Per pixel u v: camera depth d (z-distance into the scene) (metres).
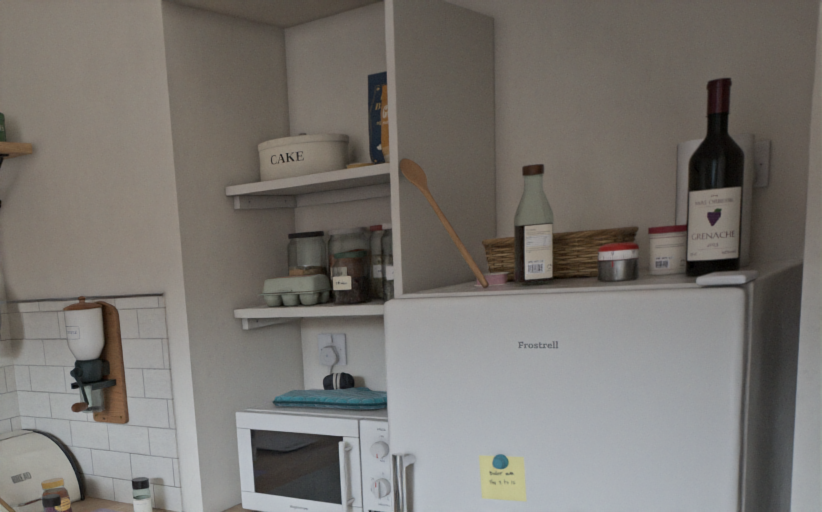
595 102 1.862
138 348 2.202
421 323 1.522
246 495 2.175
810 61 1.622
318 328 2.418
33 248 2.398
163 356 2.151
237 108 2.179
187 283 2.081
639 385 1.316
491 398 1.468
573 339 1.364
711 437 1.268
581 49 1.860
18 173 2.376
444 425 1.533
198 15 2.049
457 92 1.846
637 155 1.831
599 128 1.867
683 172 1.575
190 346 2.104
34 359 2.478
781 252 1.706
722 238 1.392
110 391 2.277
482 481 1.508
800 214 1.675
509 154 1.996
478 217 1.968
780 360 1.486
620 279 1.466
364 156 2.227
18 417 2.569
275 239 2.336
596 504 1.392
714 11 1.699
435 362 1.520
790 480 1.671
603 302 1.325
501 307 1.426
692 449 1.287
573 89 1.884
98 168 2.178
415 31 1.693
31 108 2.292
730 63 1.699
